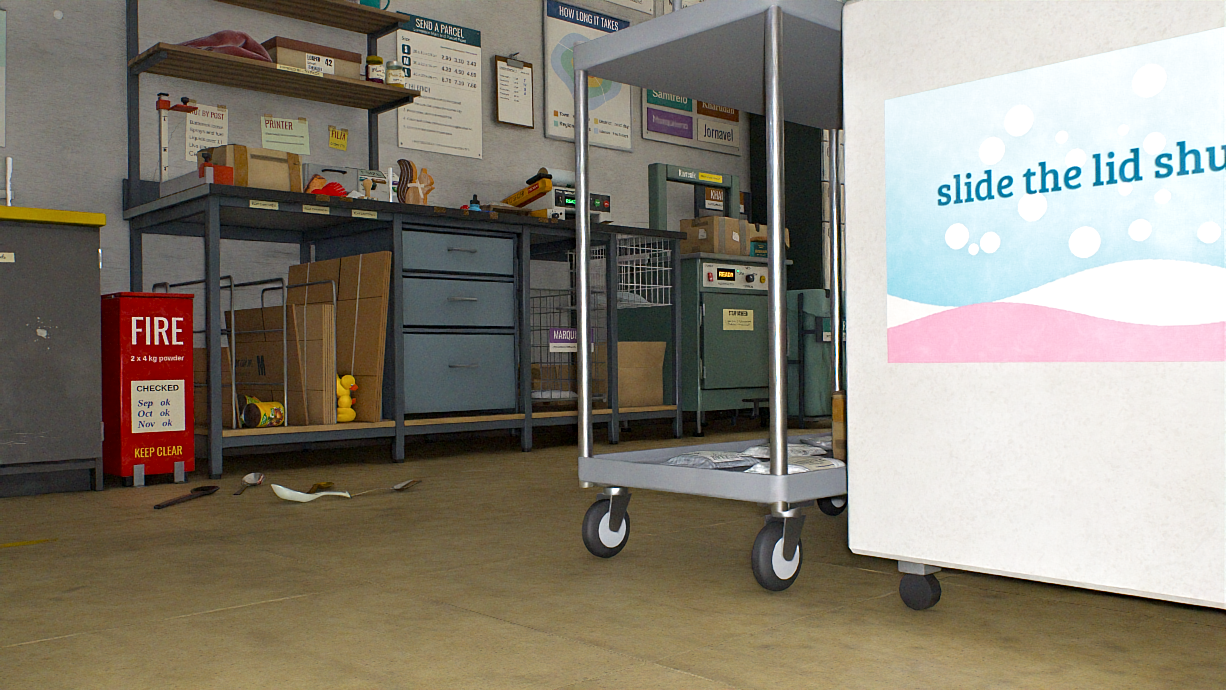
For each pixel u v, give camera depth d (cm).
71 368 278.1
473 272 377.4
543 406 444.0
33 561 183.6
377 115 422.2
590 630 132.6
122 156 363.0
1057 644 123.7
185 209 323.4
